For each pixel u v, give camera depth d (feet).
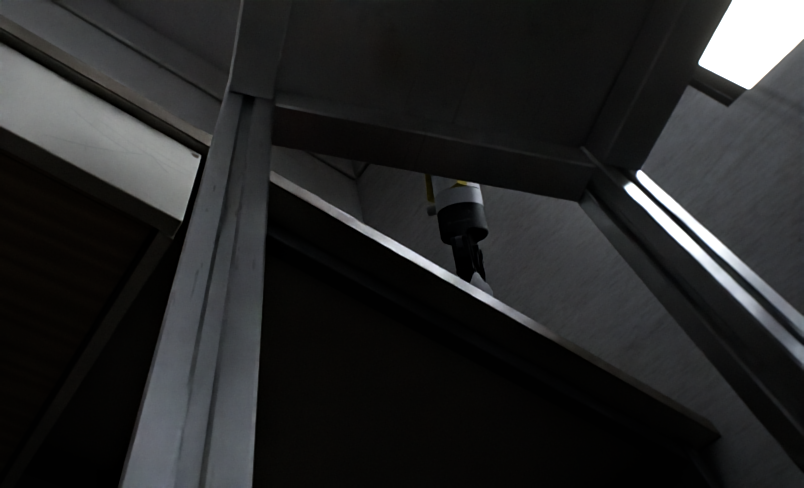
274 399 2.466
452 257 5.105
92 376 2.407
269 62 1.512
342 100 1.691
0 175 1.525
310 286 2.178
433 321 2.124
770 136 3.097
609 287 3.521
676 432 2.553
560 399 2.296
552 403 2.310
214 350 0.788
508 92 1.678
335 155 1.638
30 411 1.951
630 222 1.483
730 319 1.147
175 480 0.619
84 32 6.706
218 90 7.688
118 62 6.613
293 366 2.374
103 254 1.644
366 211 7.184
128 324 2.271
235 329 0.797
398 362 2.361
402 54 1.627
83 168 1.487
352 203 7.344
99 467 2.685
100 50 6.585
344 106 1.656
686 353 2.927
